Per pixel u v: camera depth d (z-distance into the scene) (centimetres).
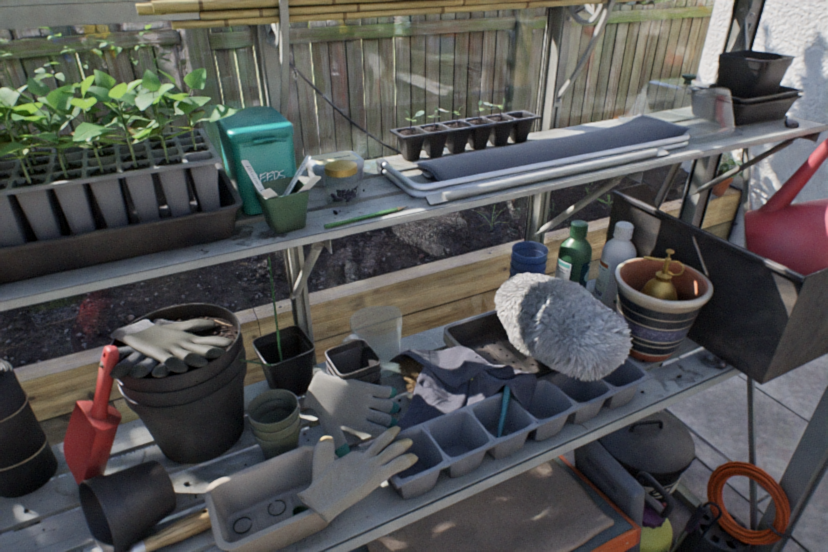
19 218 72.1
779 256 129.2
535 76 342.2
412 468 104.3
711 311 130.6
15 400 93.9
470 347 131.6
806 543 193.1
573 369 105.0
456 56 312.0
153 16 86.2
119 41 235.9
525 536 130.3
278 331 120.8
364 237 298.6
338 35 275.6
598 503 139.4
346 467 94.2
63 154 74.3
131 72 245.0
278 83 98.8
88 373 209.6
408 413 115.2
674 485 184.1
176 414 95.2
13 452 95.5
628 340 105.6
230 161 88.7
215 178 79.4
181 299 251.5
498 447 103.3
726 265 124.2
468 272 274.9
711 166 166.8
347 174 89.7
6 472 96.4
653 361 130.0
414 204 92.9
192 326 104.3
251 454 107.7
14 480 97.6
